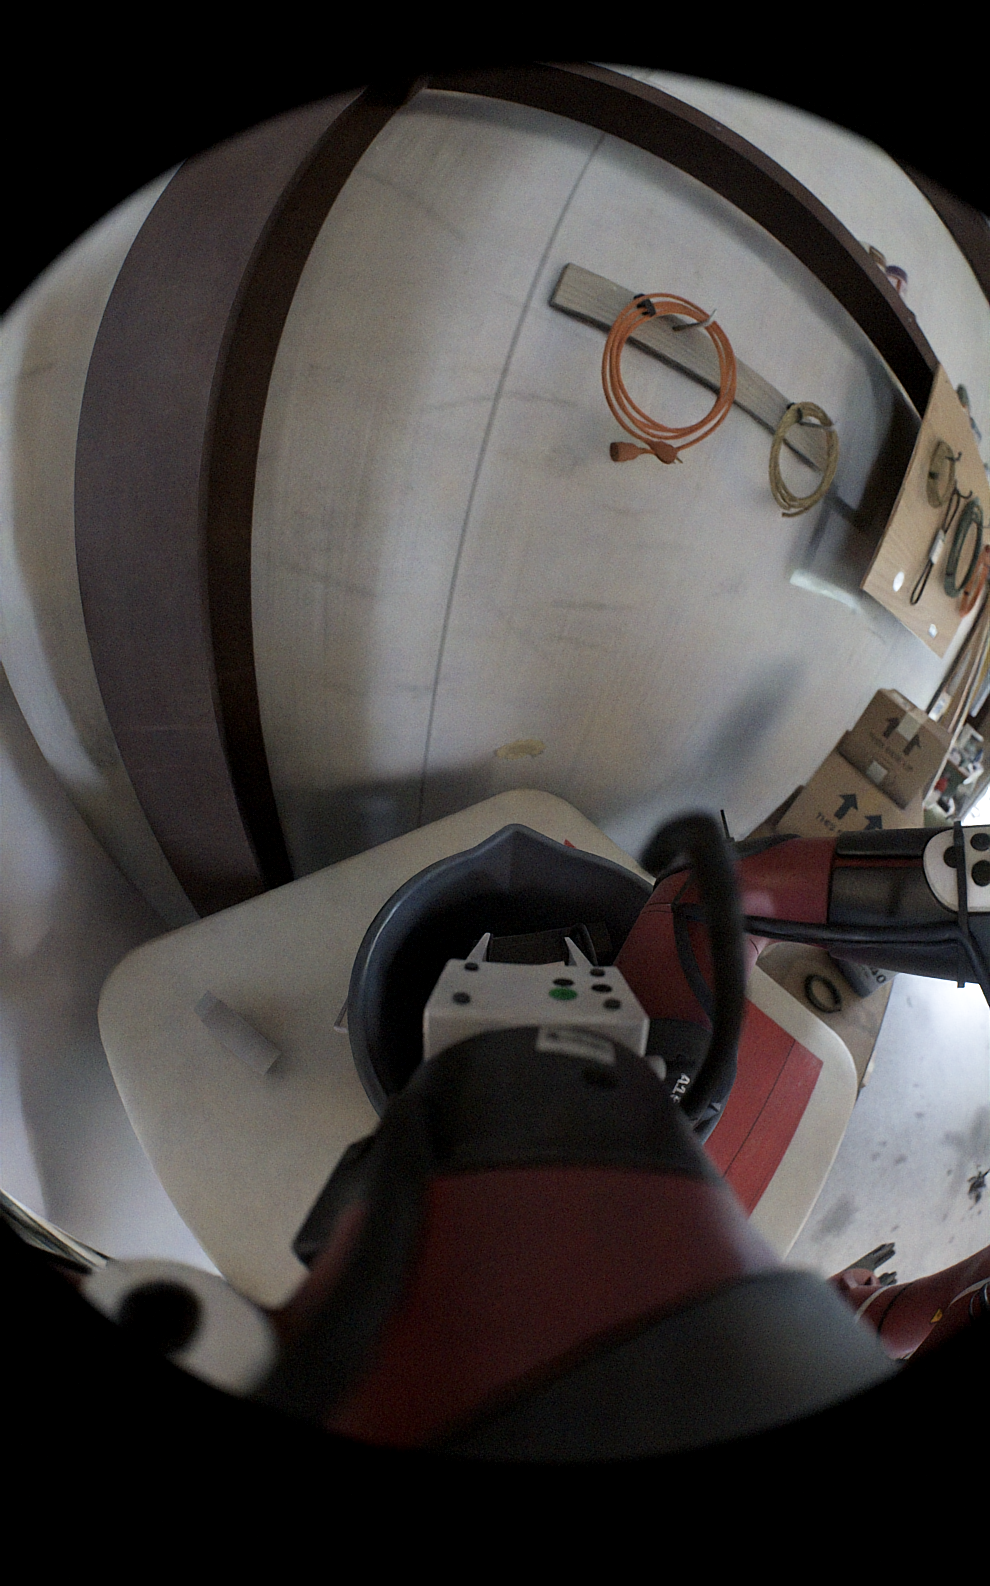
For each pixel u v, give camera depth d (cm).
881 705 88.5
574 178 20.1
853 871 17.7
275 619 59.2
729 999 6.8
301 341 32.2
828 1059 51.9
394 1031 33.4
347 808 92.4
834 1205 70.8
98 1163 17.7
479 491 59.8
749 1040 53.4
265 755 70.6
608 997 13.6
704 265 36.8
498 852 39.1
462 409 49.3
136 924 63.9
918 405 62.9
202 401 18.9
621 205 25.7
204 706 37.5
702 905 6.3
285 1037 38.2
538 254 32.5
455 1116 6.0
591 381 51.8
